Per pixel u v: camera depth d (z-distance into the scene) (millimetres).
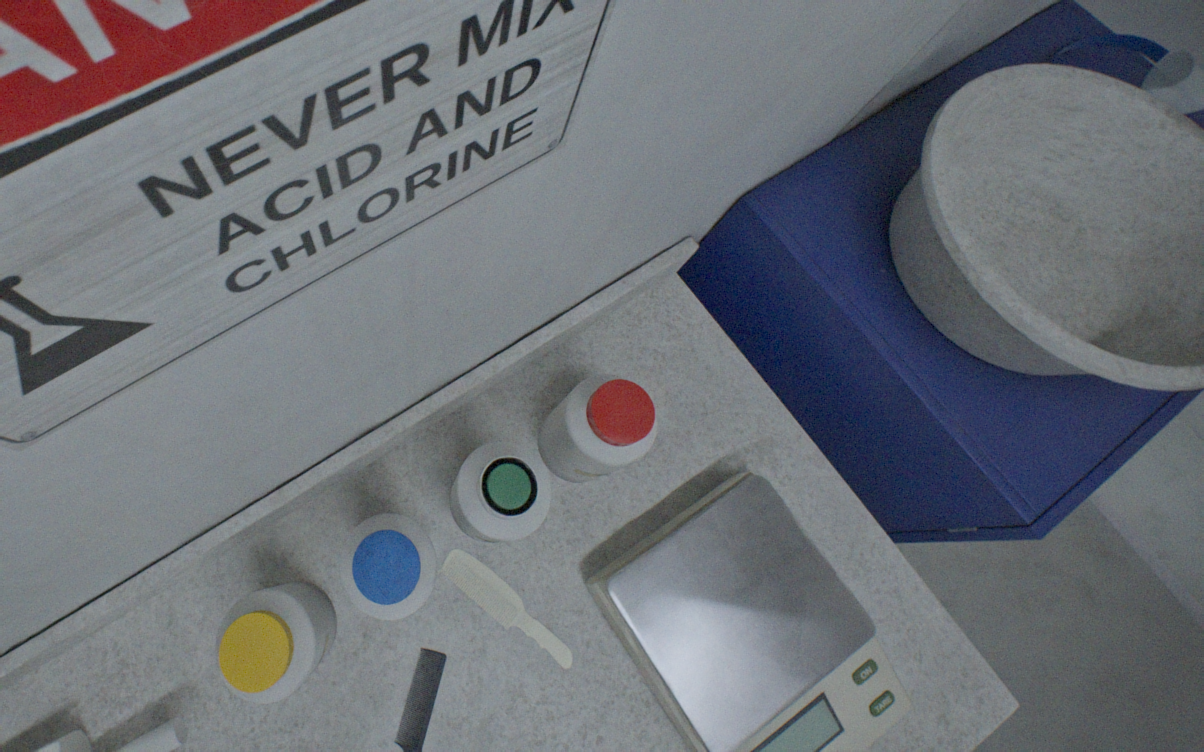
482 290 505
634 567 658
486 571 728
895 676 645
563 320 754
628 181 477
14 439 284
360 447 707
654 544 686
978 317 626
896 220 720
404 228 324
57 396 273
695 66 364
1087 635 1437
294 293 317
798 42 425
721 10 321
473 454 614
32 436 288
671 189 566
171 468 450
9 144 158
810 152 793
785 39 407
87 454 350
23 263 195
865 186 764
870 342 693
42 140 162
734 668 621
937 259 643
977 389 669
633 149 424
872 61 580
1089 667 1413
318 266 307
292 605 568
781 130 609
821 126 697
